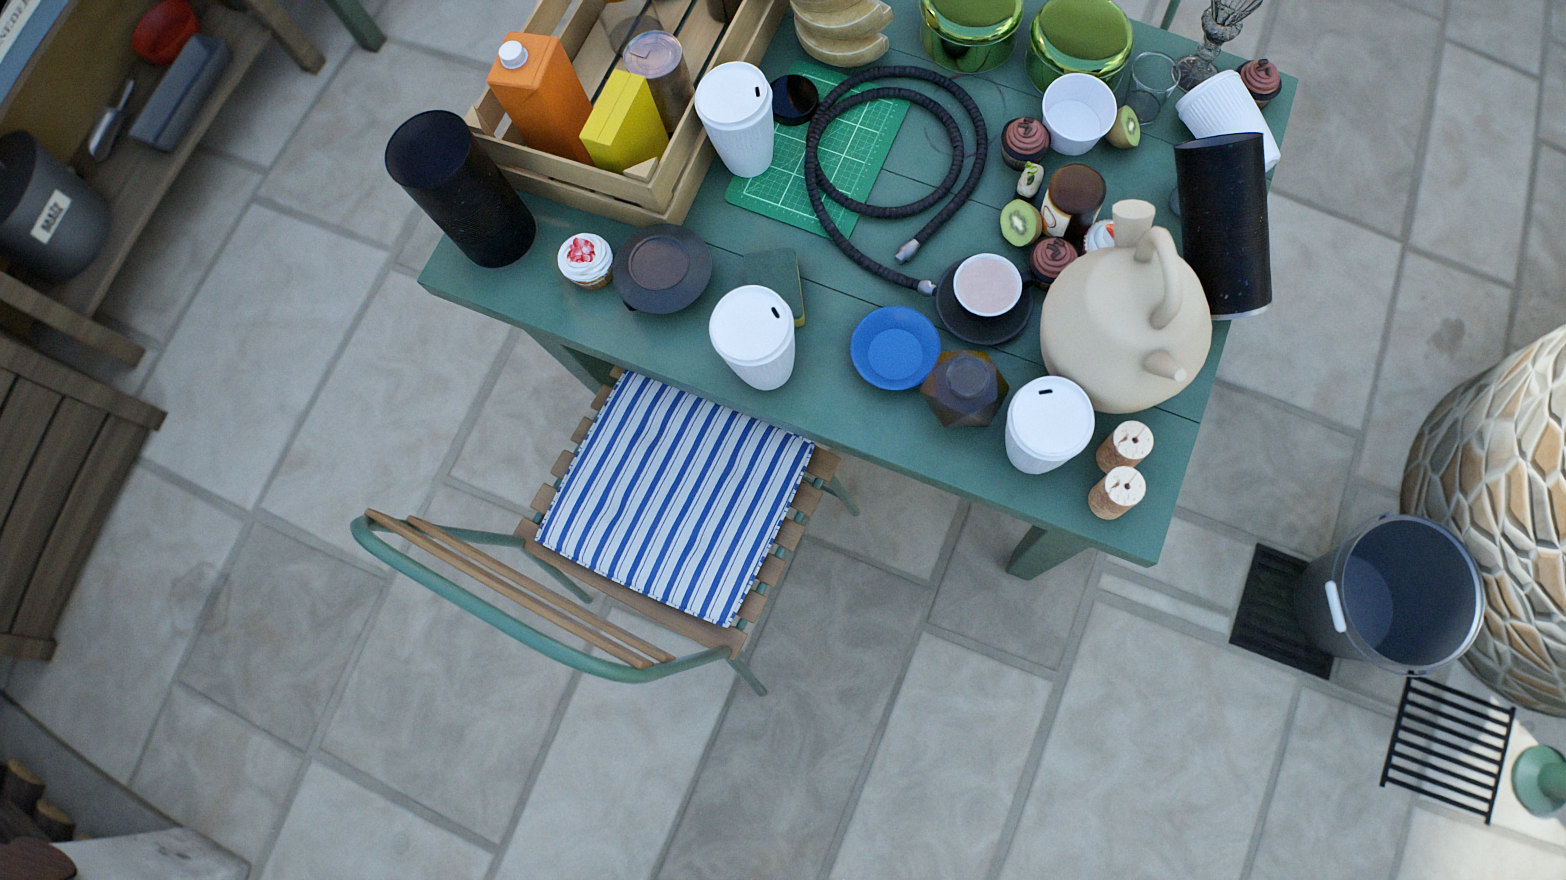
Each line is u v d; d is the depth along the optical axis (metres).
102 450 1.662
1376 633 1.707
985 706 1.669
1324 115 2.031
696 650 1.690
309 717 1.643
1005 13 1.099
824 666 1.685
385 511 1.755
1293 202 1.965
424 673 1.671
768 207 1.102
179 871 1.386
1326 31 2.099
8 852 1.038
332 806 1.599
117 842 1.352
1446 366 1.864
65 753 1.566
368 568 1.727
